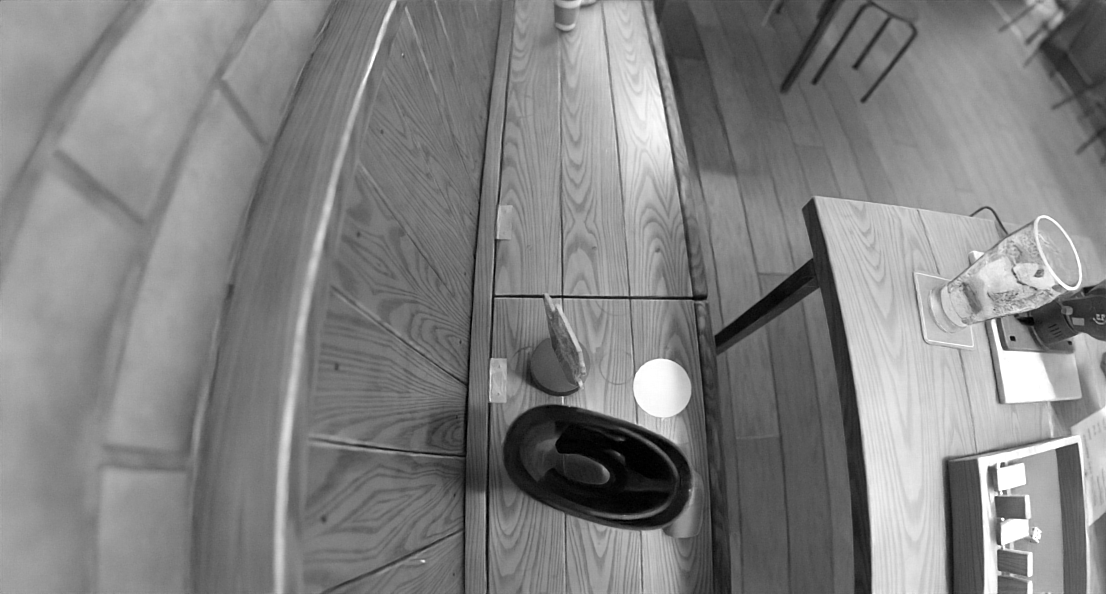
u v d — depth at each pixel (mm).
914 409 400
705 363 718
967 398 407
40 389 113
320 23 348
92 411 140
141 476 165
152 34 159
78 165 131
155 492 173
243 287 252
